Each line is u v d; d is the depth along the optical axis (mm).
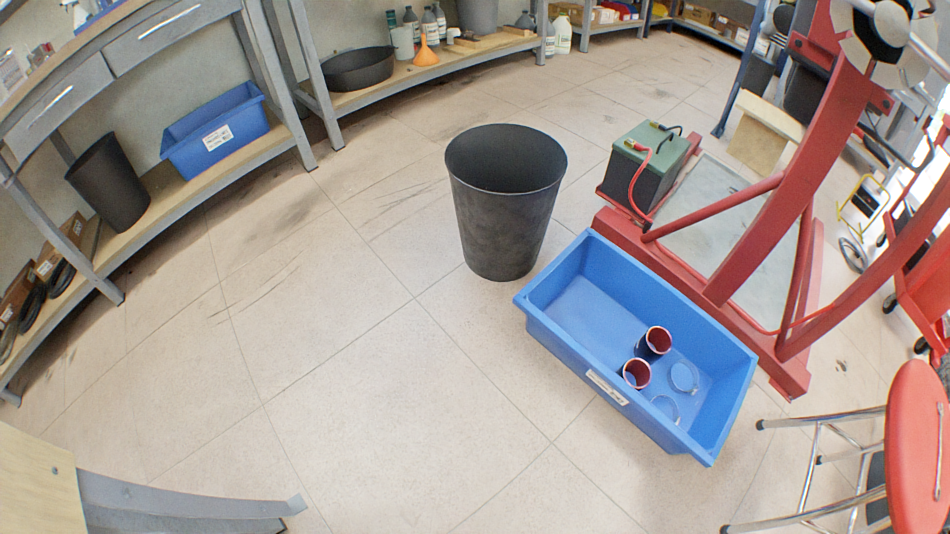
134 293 950
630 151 792
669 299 652
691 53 2271
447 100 1564
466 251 854
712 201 1008
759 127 1002
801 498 265
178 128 1067
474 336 786
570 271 803
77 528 98
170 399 692
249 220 1127
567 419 639
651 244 830
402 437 646
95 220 994
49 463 113
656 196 828
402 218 1053
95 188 707
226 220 1146
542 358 734
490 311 824
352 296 883
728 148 1197
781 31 368
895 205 608
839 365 534
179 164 946
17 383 630
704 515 439
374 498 563
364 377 738
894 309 548
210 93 1234
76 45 388
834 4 145
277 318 852
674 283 779
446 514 537
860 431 380
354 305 864
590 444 597
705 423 518
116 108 915
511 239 720
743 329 633
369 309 854
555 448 603
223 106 1163
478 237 749
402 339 794
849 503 154
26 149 404
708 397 591
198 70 1122
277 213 1132
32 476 83
